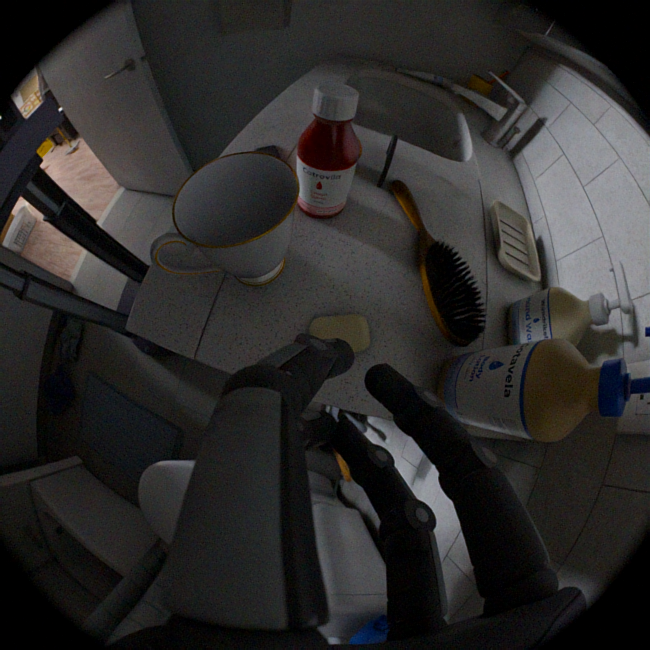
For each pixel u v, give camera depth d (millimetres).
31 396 680
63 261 1024
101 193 1153
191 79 495
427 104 429
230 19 212
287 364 57
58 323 924
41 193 238
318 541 383
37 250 1005
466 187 276
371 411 205
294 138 263
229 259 136
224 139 869
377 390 94
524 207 290
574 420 76
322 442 101
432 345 222
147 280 209
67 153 1230
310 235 233
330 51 391
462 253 248
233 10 178
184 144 902
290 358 61
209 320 208
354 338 205
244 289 216
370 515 543
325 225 236
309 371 62
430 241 231
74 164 1213
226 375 1015
